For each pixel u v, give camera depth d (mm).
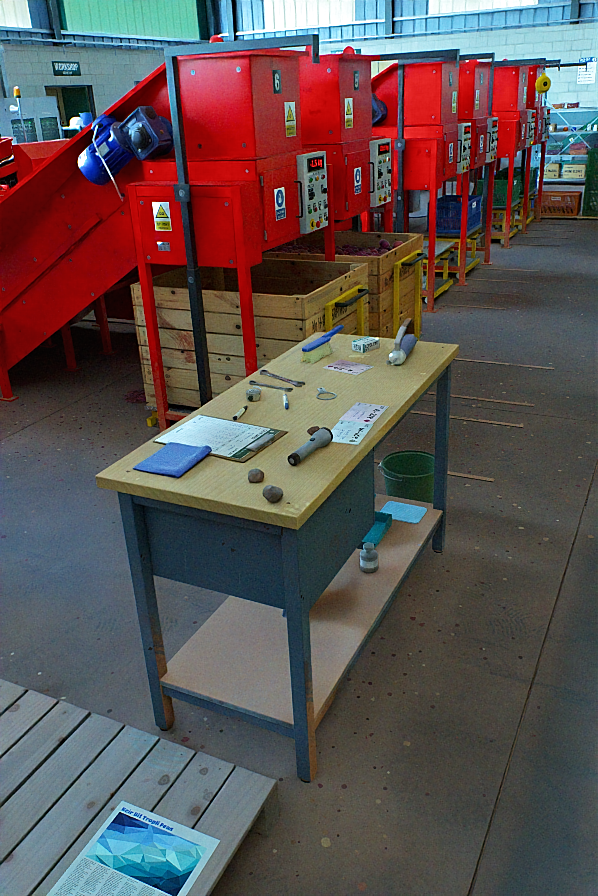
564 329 6083
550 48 16414
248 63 3622
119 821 1928
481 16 16855
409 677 2558
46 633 2862
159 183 3828
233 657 2375
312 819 2074
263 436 2167
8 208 4405
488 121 7473
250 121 3730
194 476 1990
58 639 2826
